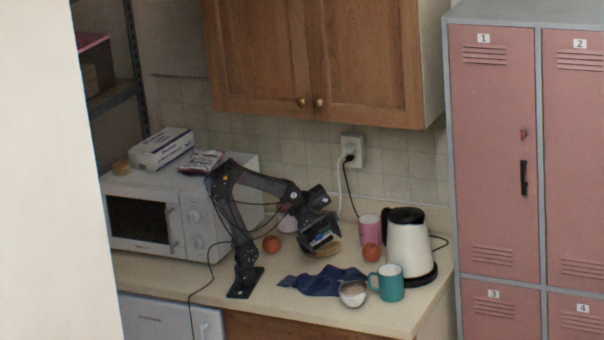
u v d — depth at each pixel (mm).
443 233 3851
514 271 3438
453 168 3404
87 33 4103
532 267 3407
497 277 3476
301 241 3532
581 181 3244
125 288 3719
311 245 3609
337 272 3622
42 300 2001
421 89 3379
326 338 3467
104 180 3850
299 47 3504
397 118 3445
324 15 3437
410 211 3514
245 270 3585
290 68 3554
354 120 3512
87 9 4186
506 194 3359
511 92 3239
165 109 4183
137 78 4151
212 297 3575
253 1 3518
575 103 3169
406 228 3489
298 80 3547
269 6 3500
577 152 3218
